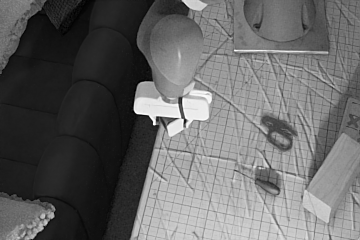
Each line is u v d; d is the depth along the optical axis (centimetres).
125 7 269.0
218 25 226.4
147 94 178.7
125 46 264.7
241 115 209.4
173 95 173.0
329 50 220.3
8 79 288.0
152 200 196.6
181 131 207.3
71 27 300.4
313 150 202.7
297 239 189.3
